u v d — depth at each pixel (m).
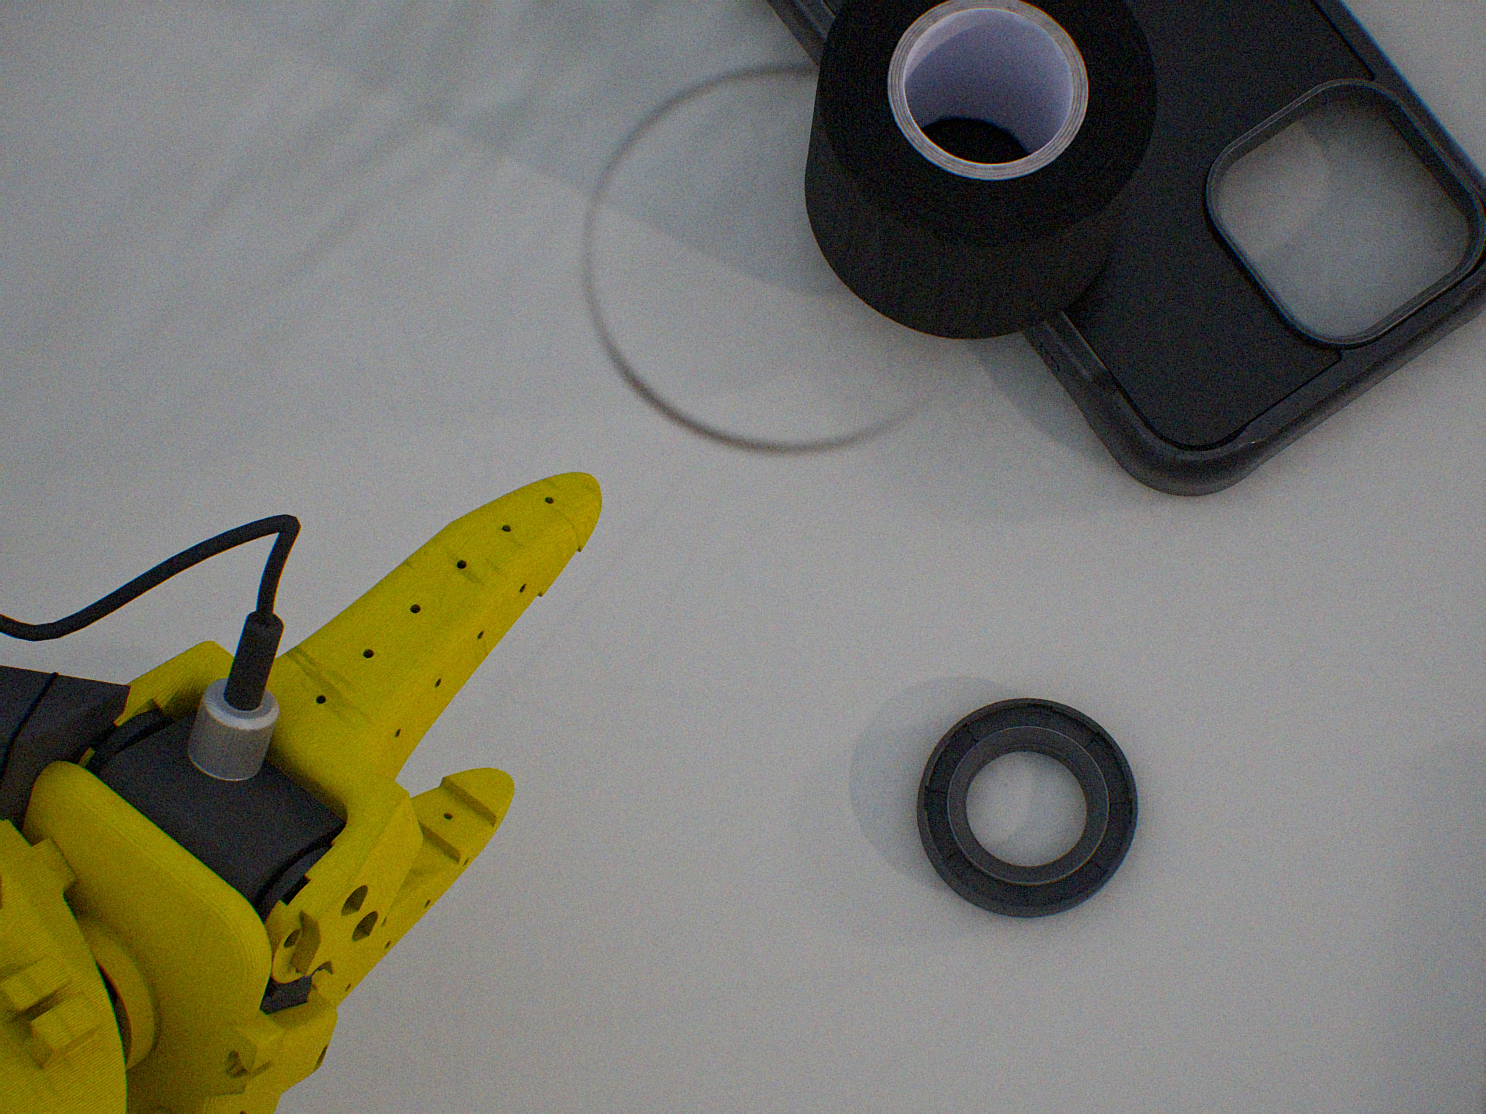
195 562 0.514
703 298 0.666
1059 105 0.625
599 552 0.654
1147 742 0.647
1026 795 0.644
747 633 0.651
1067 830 0.643
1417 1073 0.633
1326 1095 0.632
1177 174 0.660
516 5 0.679
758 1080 0.632
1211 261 0.656
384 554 0.654
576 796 0.644
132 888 0.520
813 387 0.662
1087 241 0.618
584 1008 0.635
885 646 0.651
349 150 0.672
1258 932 0.639
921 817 0.637
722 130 0.673
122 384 0.661
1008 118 0.654
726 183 0.671
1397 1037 0.635
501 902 0.639
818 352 0.663
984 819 0.643
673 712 0.647
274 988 0.534
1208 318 0.653
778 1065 0.633
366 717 0.535
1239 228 0.670
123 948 0.525
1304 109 0.662
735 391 0.661
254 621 0.519
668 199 0.670
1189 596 0.653
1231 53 0.665
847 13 0.612
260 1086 0.537
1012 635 0.651
